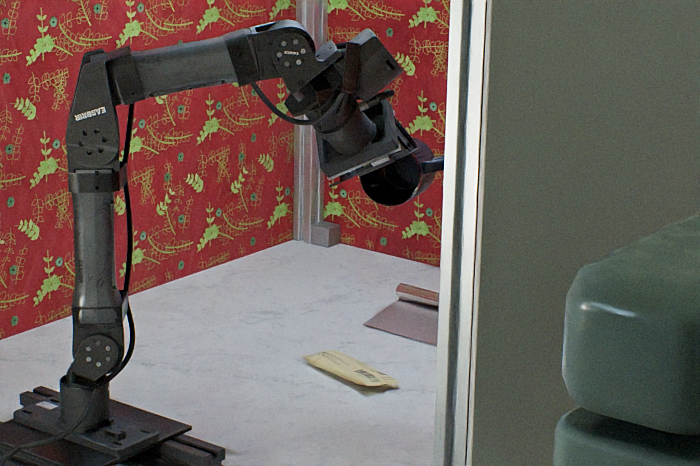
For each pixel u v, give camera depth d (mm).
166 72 2046
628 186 1874
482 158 1630
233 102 2952
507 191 1672
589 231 1821
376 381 2451
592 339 1161
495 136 1635
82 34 2639
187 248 2927
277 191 3094
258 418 2353
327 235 3107
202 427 2319
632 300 1142
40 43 2574
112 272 2114
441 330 1701
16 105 2559
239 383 2474
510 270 1705
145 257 2847
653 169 1914
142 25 2740
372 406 2403
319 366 2523
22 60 2552
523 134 1676
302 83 2060
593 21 1744
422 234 3027
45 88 2599
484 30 1599
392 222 3061
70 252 2706
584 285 1167
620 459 1170
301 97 2065
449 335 1698
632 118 1851
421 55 2948
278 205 3104
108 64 2035
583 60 1743
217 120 2927
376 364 2559
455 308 1695
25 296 2646
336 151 2163
